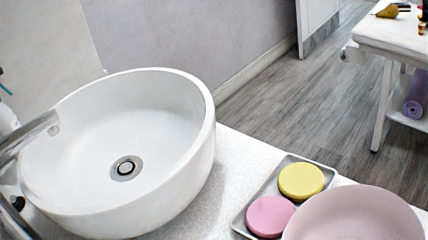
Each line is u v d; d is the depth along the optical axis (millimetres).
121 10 1427
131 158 559
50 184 498
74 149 589
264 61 2483
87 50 756
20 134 359
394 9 1275
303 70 2405
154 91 626
